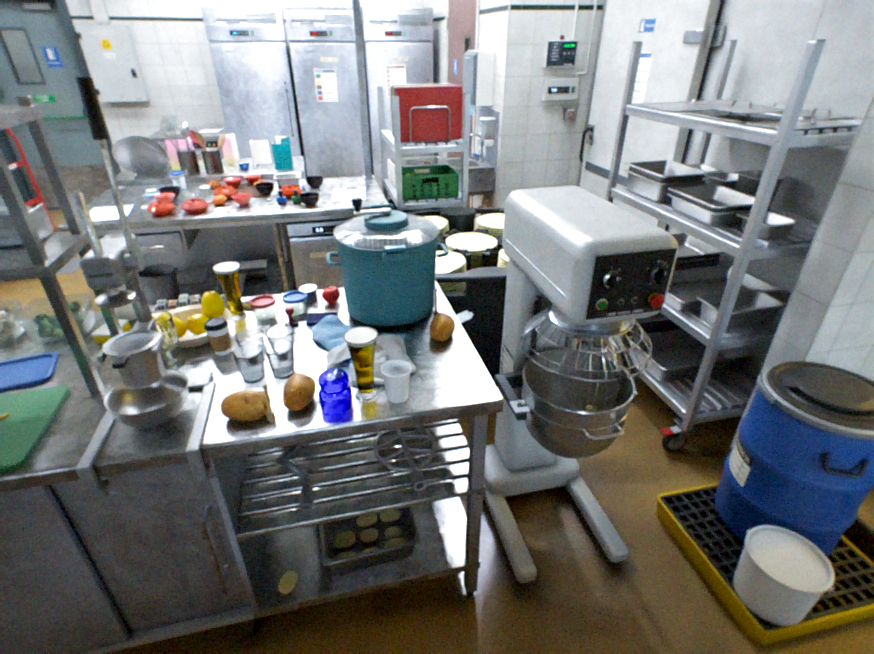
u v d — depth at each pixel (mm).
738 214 2000
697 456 2368
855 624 1697
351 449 1640
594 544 1956
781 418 1608
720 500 1932
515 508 2106
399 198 3099
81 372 1293
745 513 1802
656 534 1996
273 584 1606
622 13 3195
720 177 2493
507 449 2044
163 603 1465
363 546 1722
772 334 2118
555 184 4096
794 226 2066
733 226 2073
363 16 4849
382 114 3457
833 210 1715
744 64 2457
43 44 5188
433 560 1676
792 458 1605
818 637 1659
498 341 2354
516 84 3643
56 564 1273
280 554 1699
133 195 3250
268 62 4857
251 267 3741
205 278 3580
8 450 1131
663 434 2500
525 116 3771
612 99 3399
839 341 1873
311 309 1750
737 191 2201
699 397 2187
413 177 3112
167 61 5394
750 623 1624
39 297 3879
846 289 1745
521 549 1841
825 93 2096
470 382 1369
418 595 1779
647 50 3003
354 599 1768
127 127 5605
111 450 1149
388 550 1599
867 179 1601
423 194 3233
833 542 1726
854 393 1576
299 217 2968
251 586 1478
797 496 1641
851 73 1991
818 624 1624
